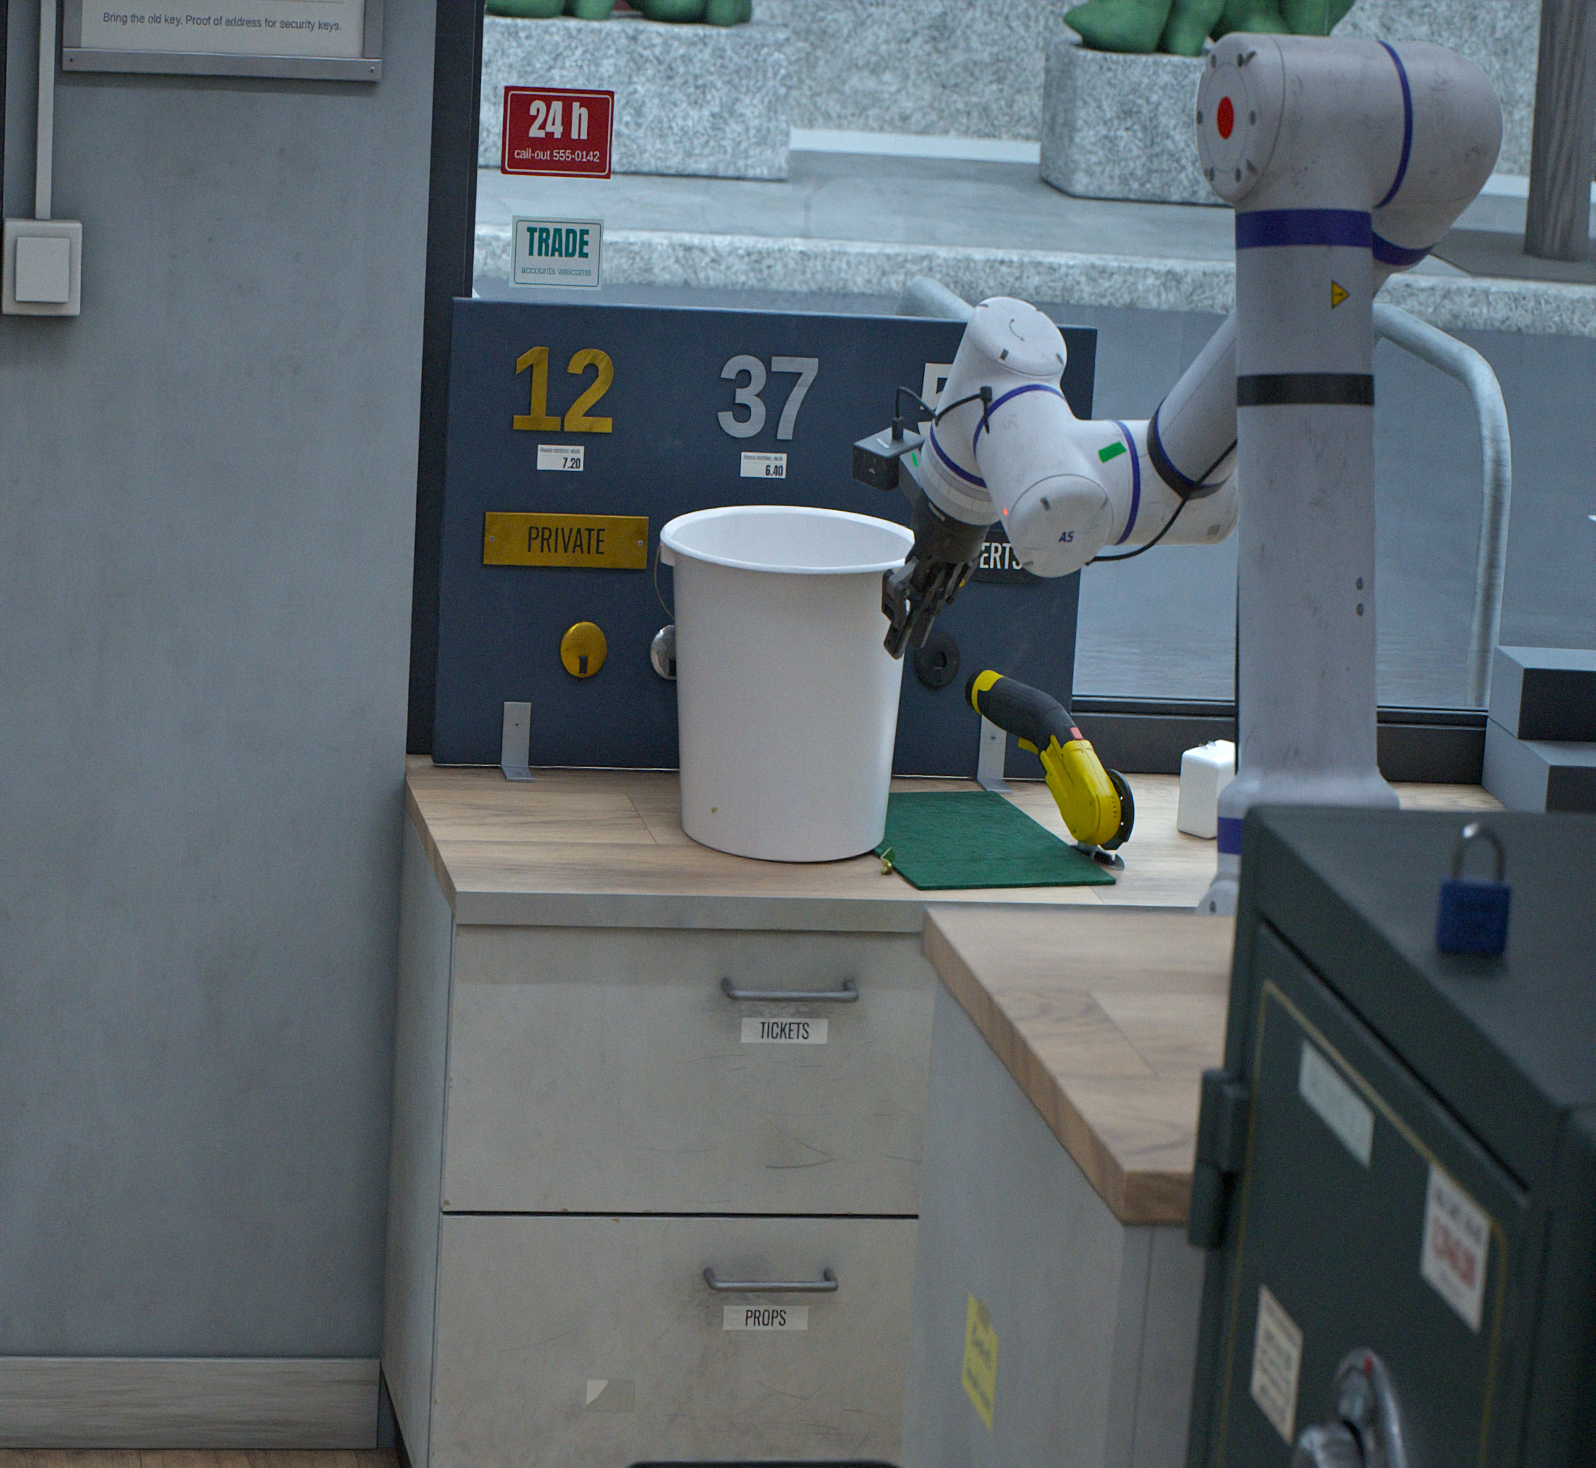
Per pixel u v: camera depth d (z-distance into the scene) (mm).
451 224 4678
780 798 4488
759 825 4502
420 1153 4606
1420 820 2575
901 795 4758
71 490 4621
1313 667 3592
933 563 4311
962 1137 3210
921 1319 3325
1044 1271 2993
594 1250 4490
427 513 4757
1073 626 4813
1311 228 3559
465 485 4697
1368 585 3606
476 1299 4489
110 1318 4865
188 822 4729
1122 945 3244
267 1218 4855
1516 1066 2164
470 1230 4469
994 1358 3113
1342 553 3586
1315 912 2464
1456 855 2320
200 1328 4880
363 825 4751
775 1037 4451
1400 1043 2328
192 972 4773
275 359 4609
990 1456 3127
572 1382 4525
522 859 4474
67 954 4752
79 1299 4855
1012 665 4817
